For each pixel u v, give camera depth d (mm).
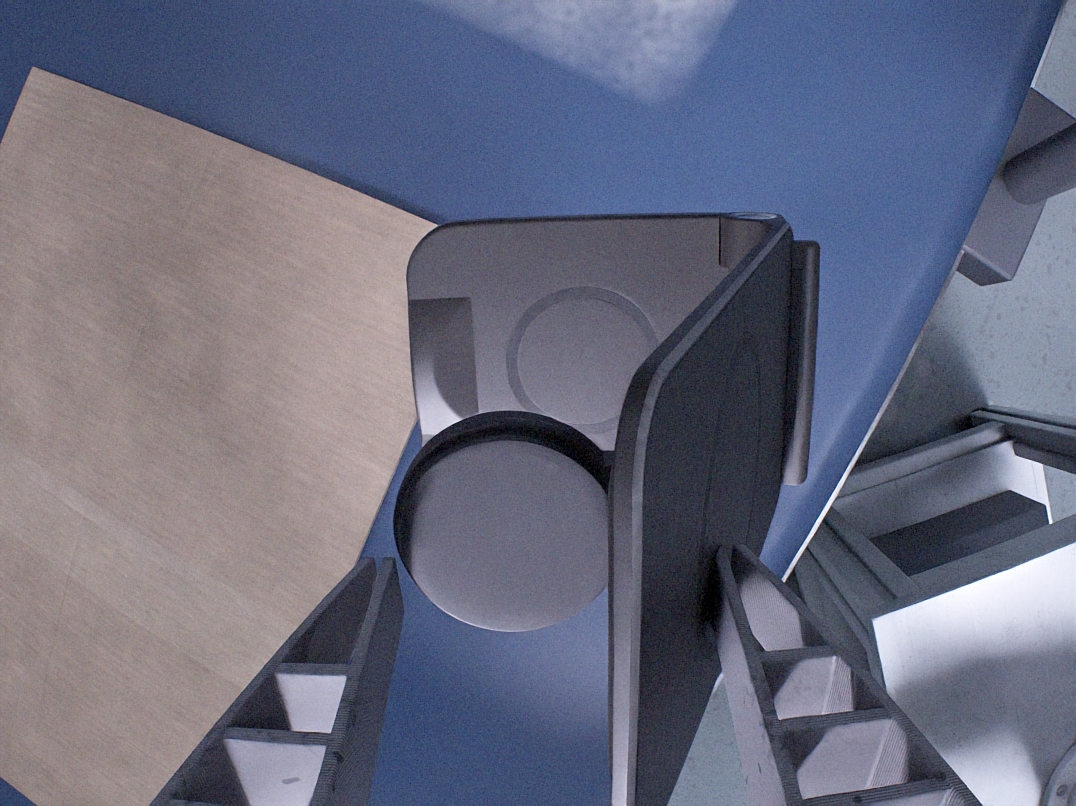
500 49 361
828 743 81
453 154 367
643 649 78
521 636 376
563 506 110
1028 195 375
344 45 372
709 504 102
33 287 401
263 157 376
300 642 98
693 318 91
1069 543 442
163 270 388
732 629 99
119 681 407
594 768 375
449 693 383
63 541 407
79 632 409
